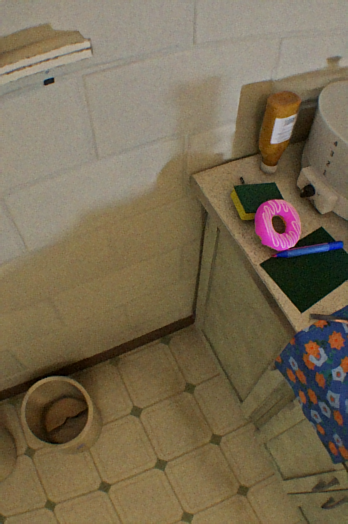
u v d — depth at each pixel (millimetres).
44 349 1275
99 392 1498
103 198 849
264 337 942
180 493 1282
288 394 947
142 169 831
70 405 1430
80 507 1241
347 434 593
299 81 806
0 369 1254
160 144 797
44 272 957
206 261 1128
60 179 751
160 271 1203
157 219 992
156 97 695
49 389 1354
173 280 1285
